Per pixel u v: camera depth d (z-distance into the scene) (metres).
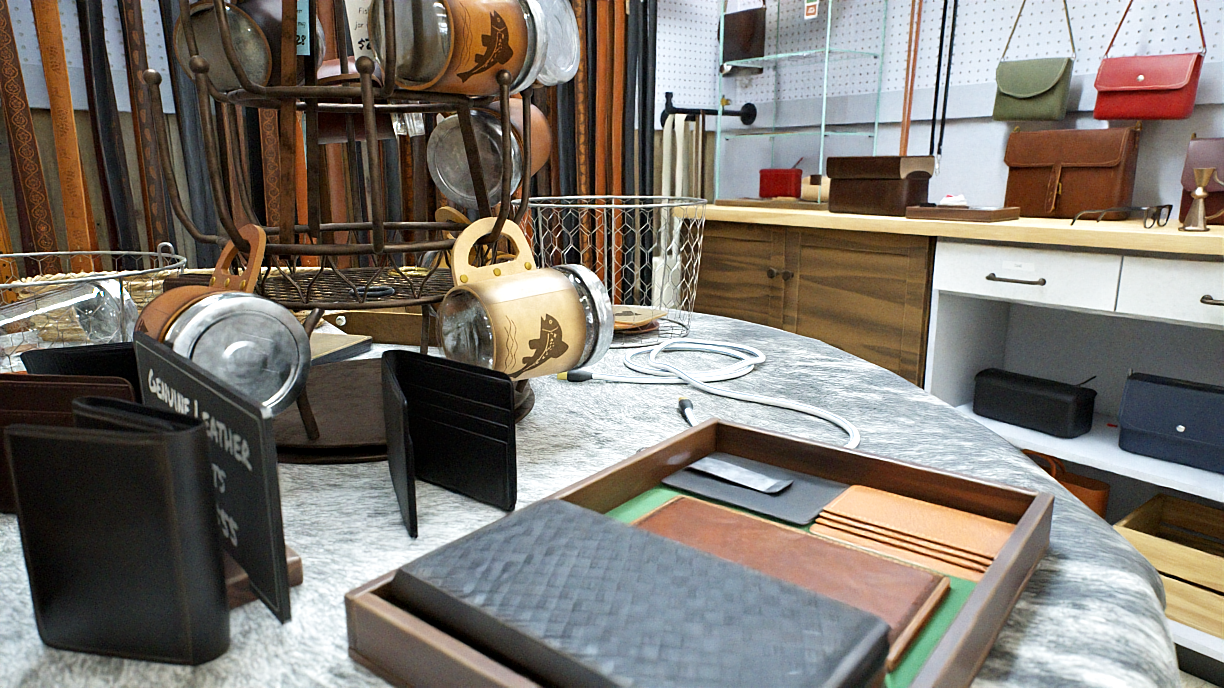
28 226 1.682
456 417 0.516
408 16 0.604
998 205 2.216
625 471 0.494
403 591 0.341
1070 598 0.400
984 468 0.571
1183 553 1.681
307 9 0.659
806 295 2.272
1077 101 2.010
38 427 0.339
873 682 0.301
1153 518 1.907
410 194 2.203
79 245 1.701
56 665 0.355
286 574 0.363
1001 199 2.208
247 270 0.550
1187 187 1.715
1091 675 0.335
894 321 2.059
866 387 0.773
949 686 0.304
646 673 0.274
